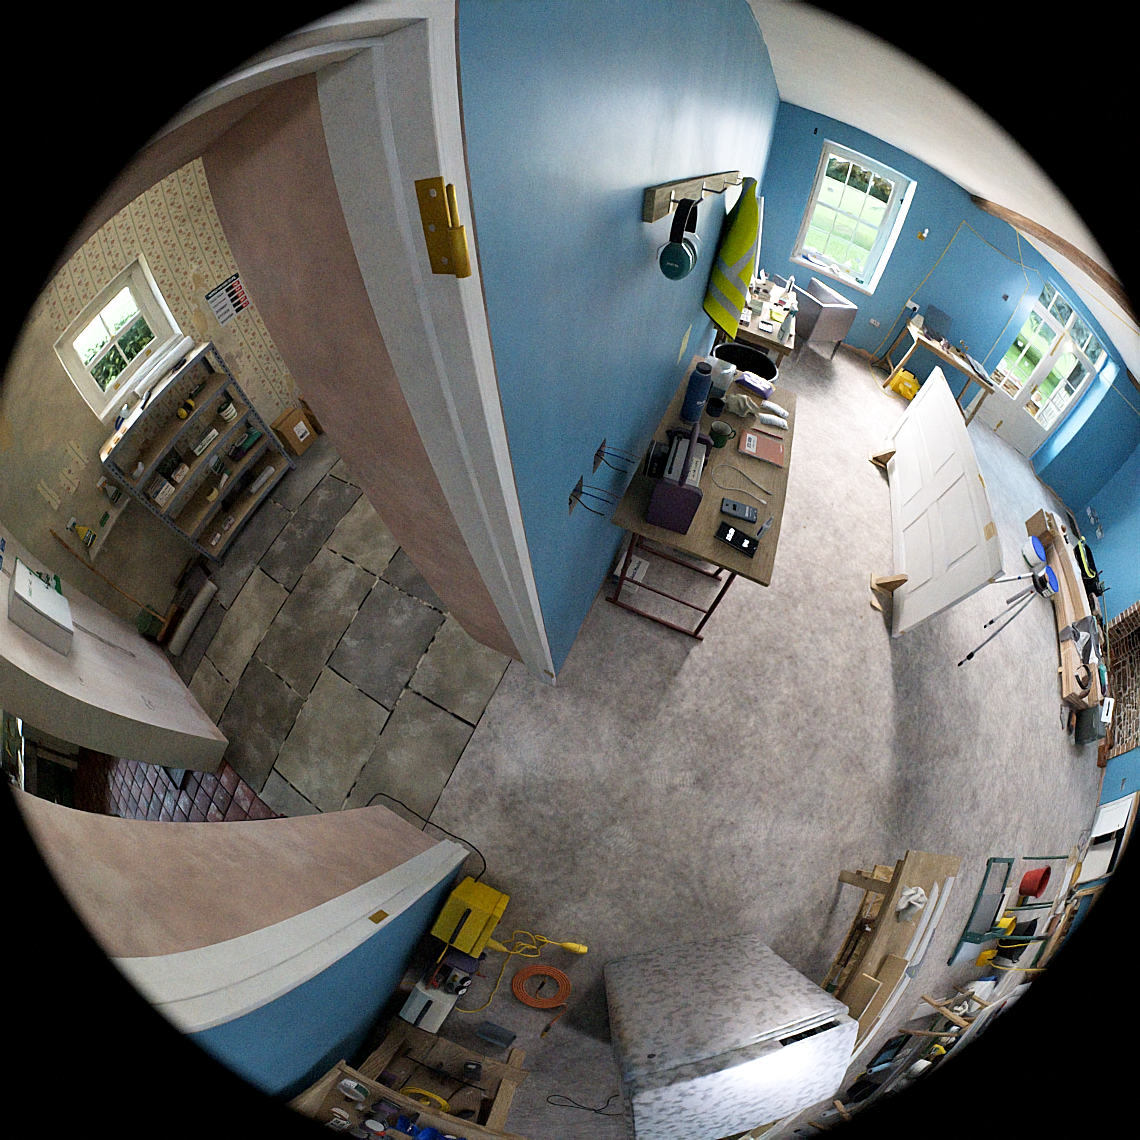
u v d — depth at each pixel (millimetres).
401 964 972
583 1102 688
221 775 1490
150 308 1057
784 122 1709
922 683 1831
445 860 1250
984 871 1140
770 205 2652
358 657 1893
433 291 279
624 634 1995
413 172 175
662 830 1548
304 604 2019
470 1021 1007
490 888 1373
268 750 1605
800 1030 463
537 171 252
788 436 1596
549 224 322
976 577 1316
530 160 234
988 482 2752
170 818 1257
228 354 1773
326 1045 370
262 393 2223
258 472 2396
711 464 1486
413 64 83
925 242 2002
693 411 1512
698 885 1412
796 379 3137
